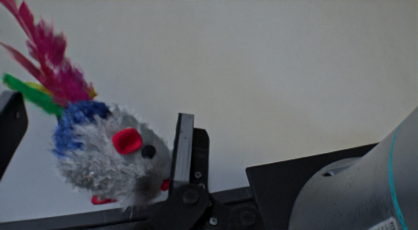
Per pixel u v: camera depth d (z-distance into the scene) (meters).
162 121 0.361
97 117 0.141
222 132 0.363
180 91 0.383
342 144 0.374
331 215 0.238
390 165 0.182
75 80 0.164
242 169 0.344
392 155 0.183
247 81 0.403
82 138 0.135
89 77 0.378
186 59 0.408
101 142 0.137
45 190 0.305
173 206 0.111
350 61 0.444
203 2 0.466
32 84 0.163
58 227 0.261
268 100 0.392
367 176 0.206
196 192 0.115
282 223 0.282
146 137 0.145
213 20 0.449
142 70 0.392
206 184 0.126
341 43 0.460
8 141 0.138
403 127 0.186
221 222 0.115
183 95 0.381
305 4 0.493
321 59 0.438
